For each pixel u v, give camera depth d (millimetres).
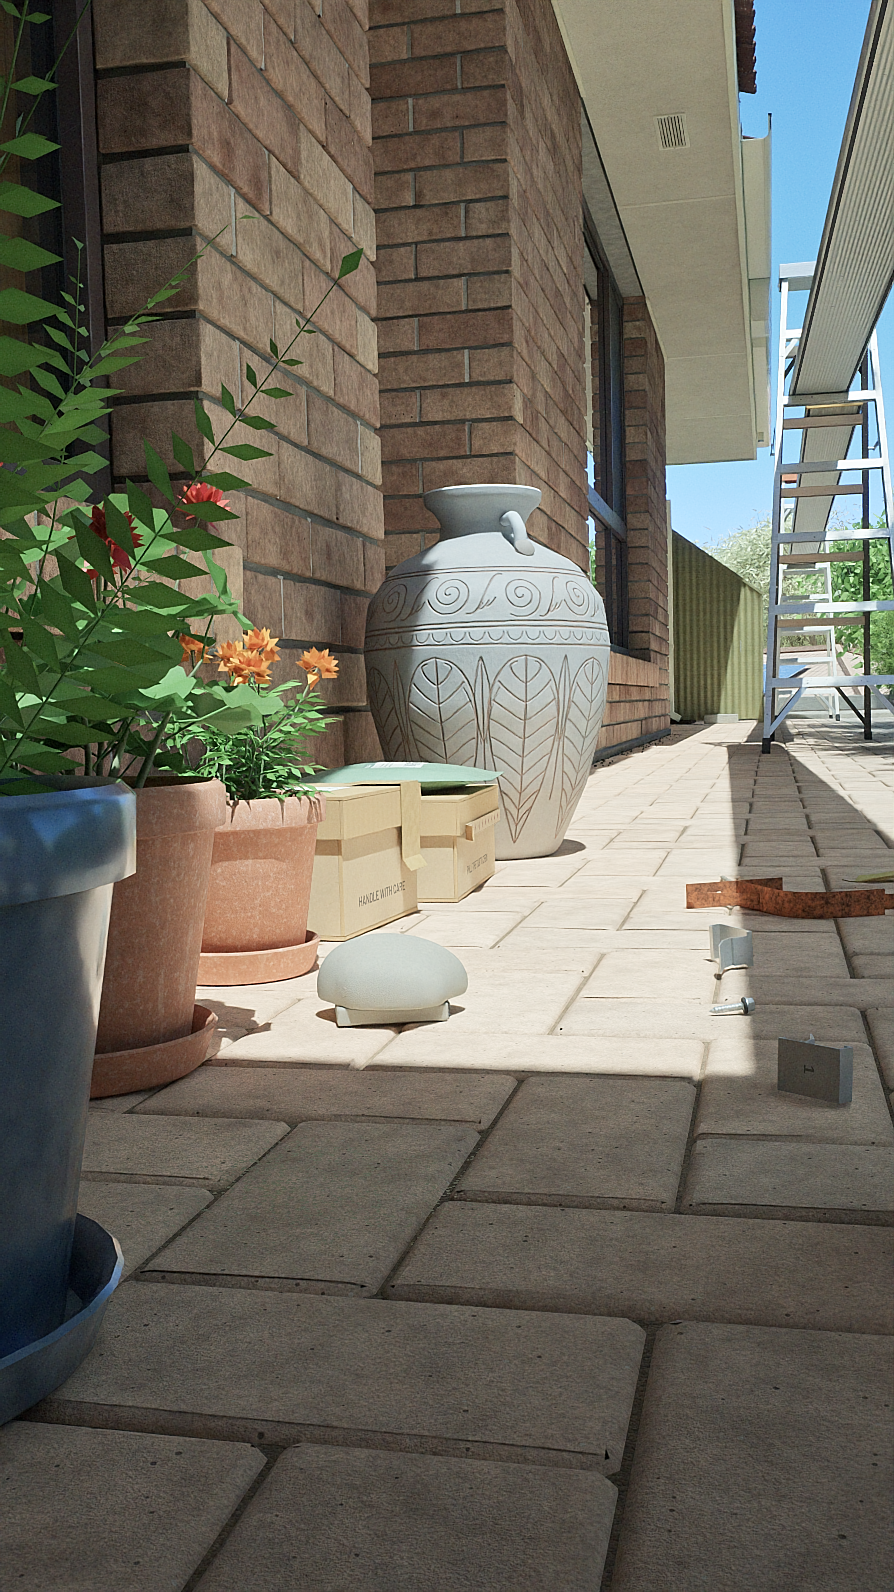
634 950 1182
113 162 1505
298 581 1817
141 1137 693
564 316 4167
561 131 4129
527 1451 394
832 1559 340
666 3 4006
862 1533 350
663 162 5193
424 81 3324
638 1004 964
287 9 1765
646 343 6961
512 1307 494
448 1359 449
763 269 6812
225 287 1558
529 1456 393
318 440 1869
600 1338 462
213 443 410
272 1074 807
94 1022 451
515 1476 380
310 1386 433
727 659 11296
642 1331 471
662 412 7972
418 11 3314
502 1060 825
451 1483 377
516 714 1785
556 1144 663
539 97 3772
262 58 1681
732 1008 921
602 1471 387
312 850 1107
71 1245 458
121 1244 554
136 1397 429
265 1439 408
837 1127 682
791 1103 723
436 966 929
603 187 5452
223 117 1554
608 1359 447
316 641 1874
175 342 1497
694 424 10177
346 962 931
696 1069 802
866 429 5847
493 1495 371
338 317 1962
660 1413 412
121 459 1518
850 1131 675
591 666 1840
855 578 18255
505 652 1768
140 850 757
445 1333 468
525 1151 654
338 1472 384
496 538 1858
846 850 1886
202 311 1504
